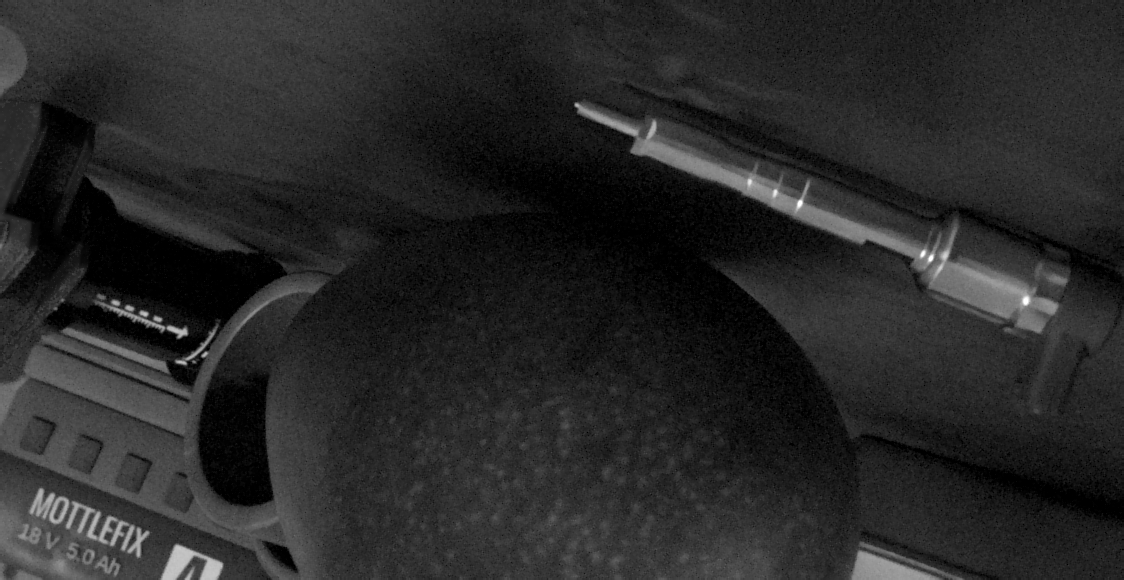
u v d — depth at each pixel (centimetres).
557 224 21.5
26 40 27.5
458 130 20.7
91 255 48.7
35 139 35.0
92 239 48.5
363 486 20.2
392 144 23.7
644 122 14.9
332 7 16.8
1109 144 11.9
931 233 14.9
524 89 17.1
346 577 20.6
